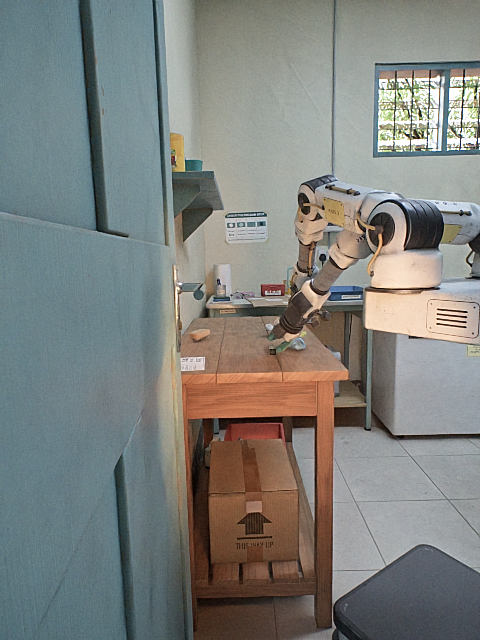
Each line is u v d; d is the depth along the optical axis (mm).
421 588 1059
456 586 1063
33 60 218
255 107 2870
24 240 182
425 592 1046
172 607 699
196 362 1208
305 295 1095
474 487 1947
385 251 737
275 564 1276
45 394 199
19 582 168
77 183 281
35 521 184
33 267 190
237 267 3032
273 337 1276
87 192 302
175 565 759
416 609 998
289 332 1182
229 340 1510
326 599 1221
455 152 2941
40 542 188
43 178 225
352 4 2778
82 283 259
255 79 2843
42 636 206
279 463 1417
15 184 193
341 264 972
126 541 365
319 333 3108
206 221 2982
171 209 817
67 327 230
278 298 2642
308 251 1117
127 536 364
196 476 2107
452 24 2800
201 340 1517
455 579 1085
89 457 261
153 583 524
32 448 183
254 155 2917
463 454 2261
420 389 2387
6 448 161
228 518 1261
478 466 2134
